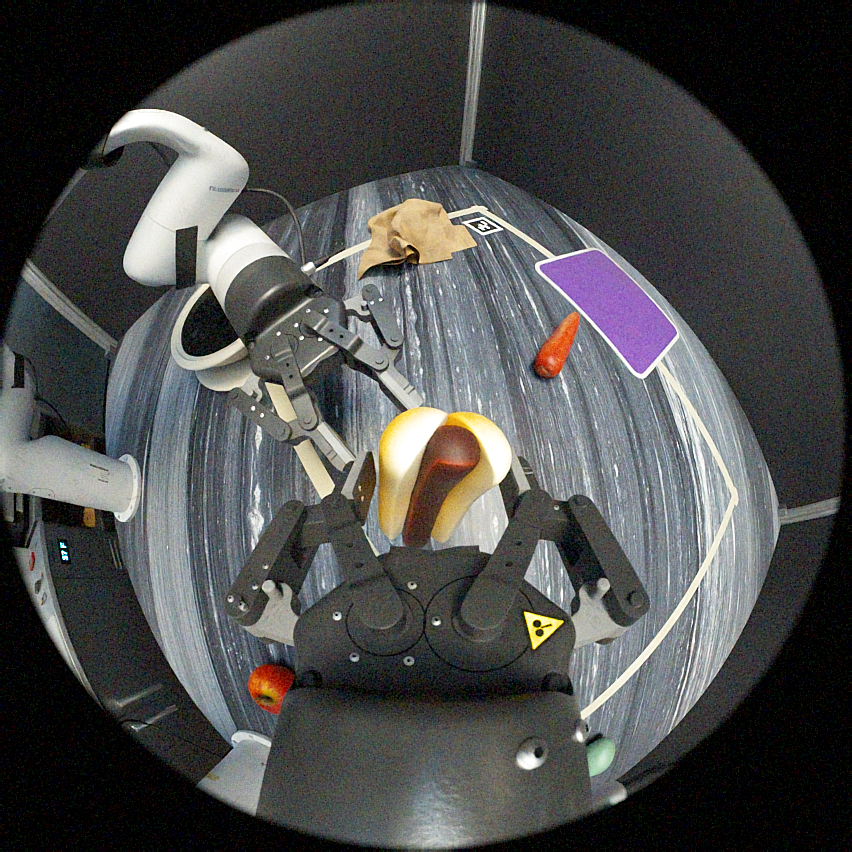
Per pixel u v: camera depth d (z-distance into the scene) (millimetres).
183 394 342
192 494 289
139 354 380
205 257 160
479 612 56
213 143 79
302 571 95
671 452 309
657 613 226
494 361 355
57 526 282
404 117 410
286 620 64
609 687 192
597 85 156
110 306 326
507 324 377
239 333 162
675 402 339
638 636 218
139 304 400
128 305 373
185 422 325
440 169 612
